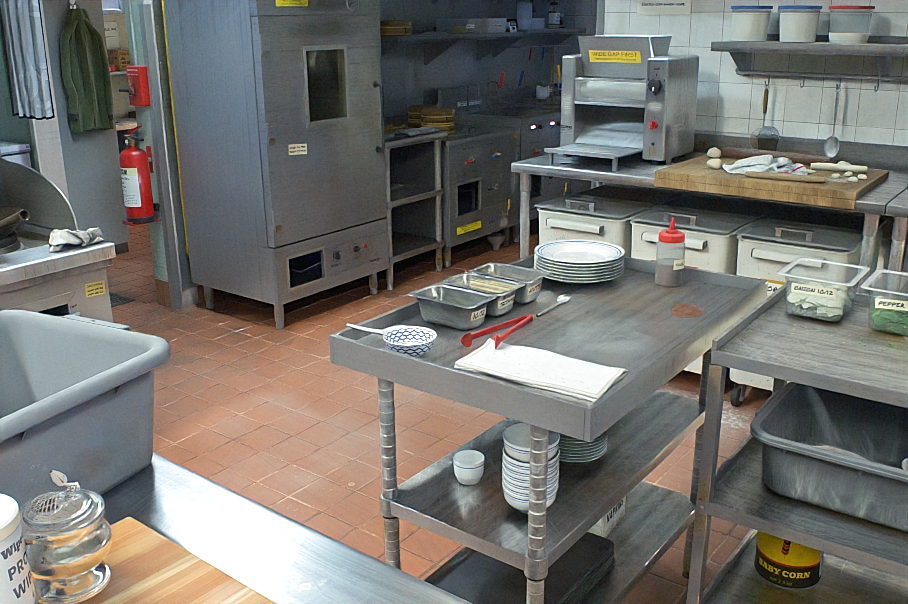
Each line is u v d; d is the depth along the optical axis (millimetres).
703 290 2121
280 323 4386
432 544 2579
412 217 5458
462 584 1929
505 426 2142
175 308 4719
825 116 3607
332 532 2646
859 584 2035
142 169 4401
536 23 6458
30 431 961
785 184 3023
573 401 1447
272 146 4063
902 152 3429
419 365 1631
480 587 1918
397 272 5362
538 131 5903
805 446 1720
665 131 3542
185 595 834
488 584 1928
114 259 5755
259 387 3708
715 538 2583
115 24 7162
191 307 4757
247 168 4157
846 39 3279
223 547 984
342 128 4409
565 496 1823
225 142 4209
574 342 1793
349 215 4569
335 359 1773
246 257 4338
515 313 1973
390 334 1749
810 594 2006
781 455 1776
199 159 4369
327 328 4406
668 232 2131
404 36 5257
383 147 4609
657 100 3520
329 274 4529
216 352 4106
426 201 5355
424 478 1903
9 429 912
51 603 815
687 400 2271
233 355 4063
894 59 3388
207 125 4260
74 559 800
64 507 809
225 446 3192
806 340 1758
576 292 2118
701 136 3927
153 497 1090
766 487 1862
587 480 1885
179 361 3998
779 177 3091
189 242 4604
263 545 988
